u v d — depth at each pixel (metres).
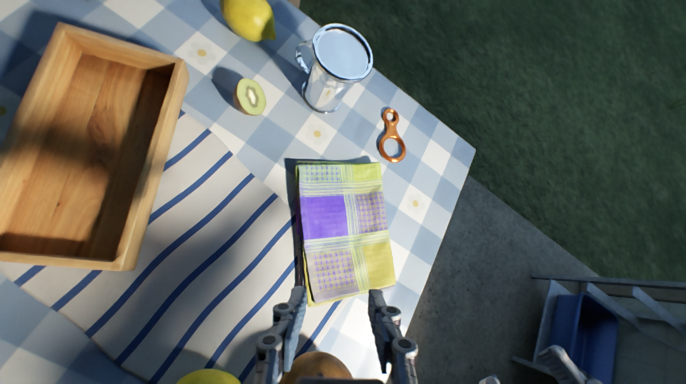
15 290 0.340
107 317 0.363
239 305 0.419
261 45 0.522
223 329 0.405
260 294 0.432
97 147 0.389
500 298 1.528
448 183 0.607
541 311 1.612
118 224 0.378
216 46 0.491
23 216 0.348
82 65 0.405
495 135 1.831
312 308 0.454
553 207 1.883
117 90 0.413
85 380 0.345
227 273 0.422
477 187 1.639
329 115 0.541
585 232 1.944
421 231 0.558
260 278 0.437
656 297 1.432
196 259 0.412
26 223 0.347
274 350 0.164
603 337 1.453
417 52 1.743
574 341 1.311
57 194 0.363
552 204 1.885
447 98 1.748
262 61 0.516
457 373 1.344
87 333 0.353
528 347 1.525
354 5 1.646
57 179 0.367
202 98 0.464
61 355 0.342
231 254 0.430
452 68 1.823
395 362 0.170
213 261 0.419
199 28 0.488
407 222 0.551
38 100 0.350
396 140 0.578
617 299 1.567
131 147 0.403
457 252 1.492
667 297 1.397
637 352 1.381
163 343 0.378
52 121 0.378
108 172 0.387
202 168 0.441
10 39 0.391
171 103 0.397
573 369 0.241
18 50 0.392
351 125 0.553
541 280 1.663
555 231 1.796
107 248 0.368
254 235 0.447
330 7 1.581
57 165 0.370
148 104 0.423
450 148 0.630
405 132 0.595
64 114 0.385
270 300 0.435
